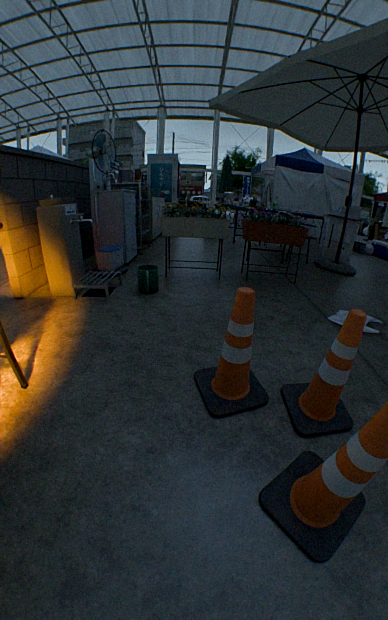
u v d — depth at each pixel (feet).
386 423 0.972
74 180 7.262
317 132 10.626
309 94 7.420
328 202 18.706
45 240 4.872
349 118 8.590
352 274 9.036
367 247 15.371
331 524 1.371
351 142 10.406
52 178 5.912
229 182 20.036
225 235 6.568
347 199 8.332
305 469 1.905
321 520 1.360
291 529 1.390
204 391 2.933
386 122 7.434
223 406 2.709
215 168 36.600
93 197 7.021
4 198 4.134
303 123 9.870
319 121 9.481
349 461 1.163
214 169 36.706
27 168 4.681
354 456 1.133
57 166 6.024
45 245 4.932
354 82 6.181
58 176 6.210
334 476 1.248
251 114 9.225
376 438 1.015
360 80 5.813
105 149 5.635
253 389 2.981
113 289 6.176
